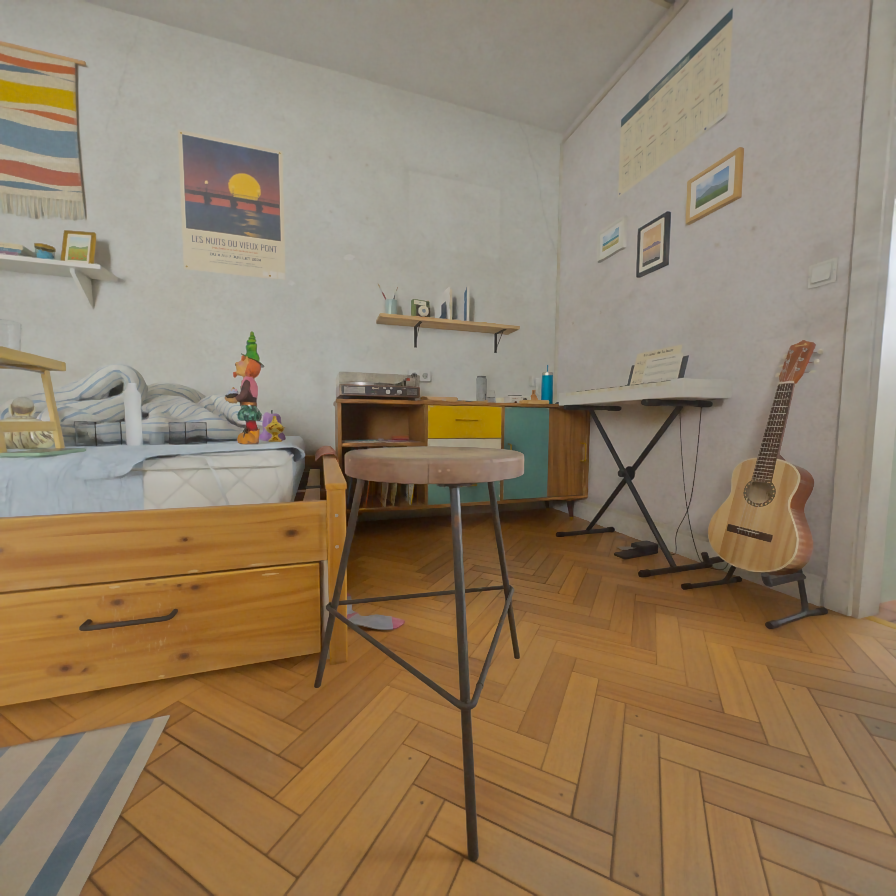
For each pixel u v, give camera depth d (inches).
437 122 97.44
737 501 56.45
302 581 39.01
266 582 37.97
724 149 65.74
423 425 85.50
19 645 32.33
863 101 49.01
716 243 67.34
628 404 81.12
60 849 22.58
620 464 76.31
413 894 20.68
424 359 100.74
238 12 76.73
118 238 79.19
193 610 36.16
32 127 73.29
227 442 59.44
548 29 79.63
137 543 34.27
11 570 31.69
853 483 50.08
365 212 93.65
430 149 97.38
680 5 72.68
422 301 94.95
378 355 97.03
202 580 36.22
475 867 21.96
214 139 83.00
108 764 28.18
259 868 21.83
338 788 26.63
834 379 52.25
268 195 86.86
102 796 25.78
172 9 76.26
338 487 38.84
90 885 20.98
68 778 27.06
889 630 47.64
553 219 109.37
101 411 52.73
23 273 75.01
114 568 33.88
